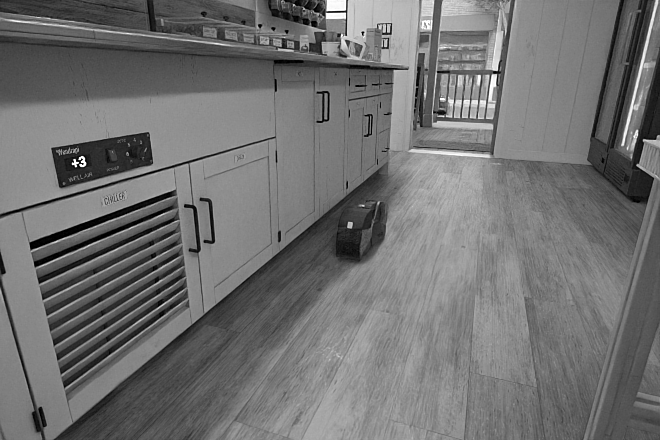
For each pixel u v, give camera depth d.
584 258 1.995
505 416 1.065
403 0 4.250
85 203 0.840
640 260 0.730
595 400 0.866
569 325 1.457
